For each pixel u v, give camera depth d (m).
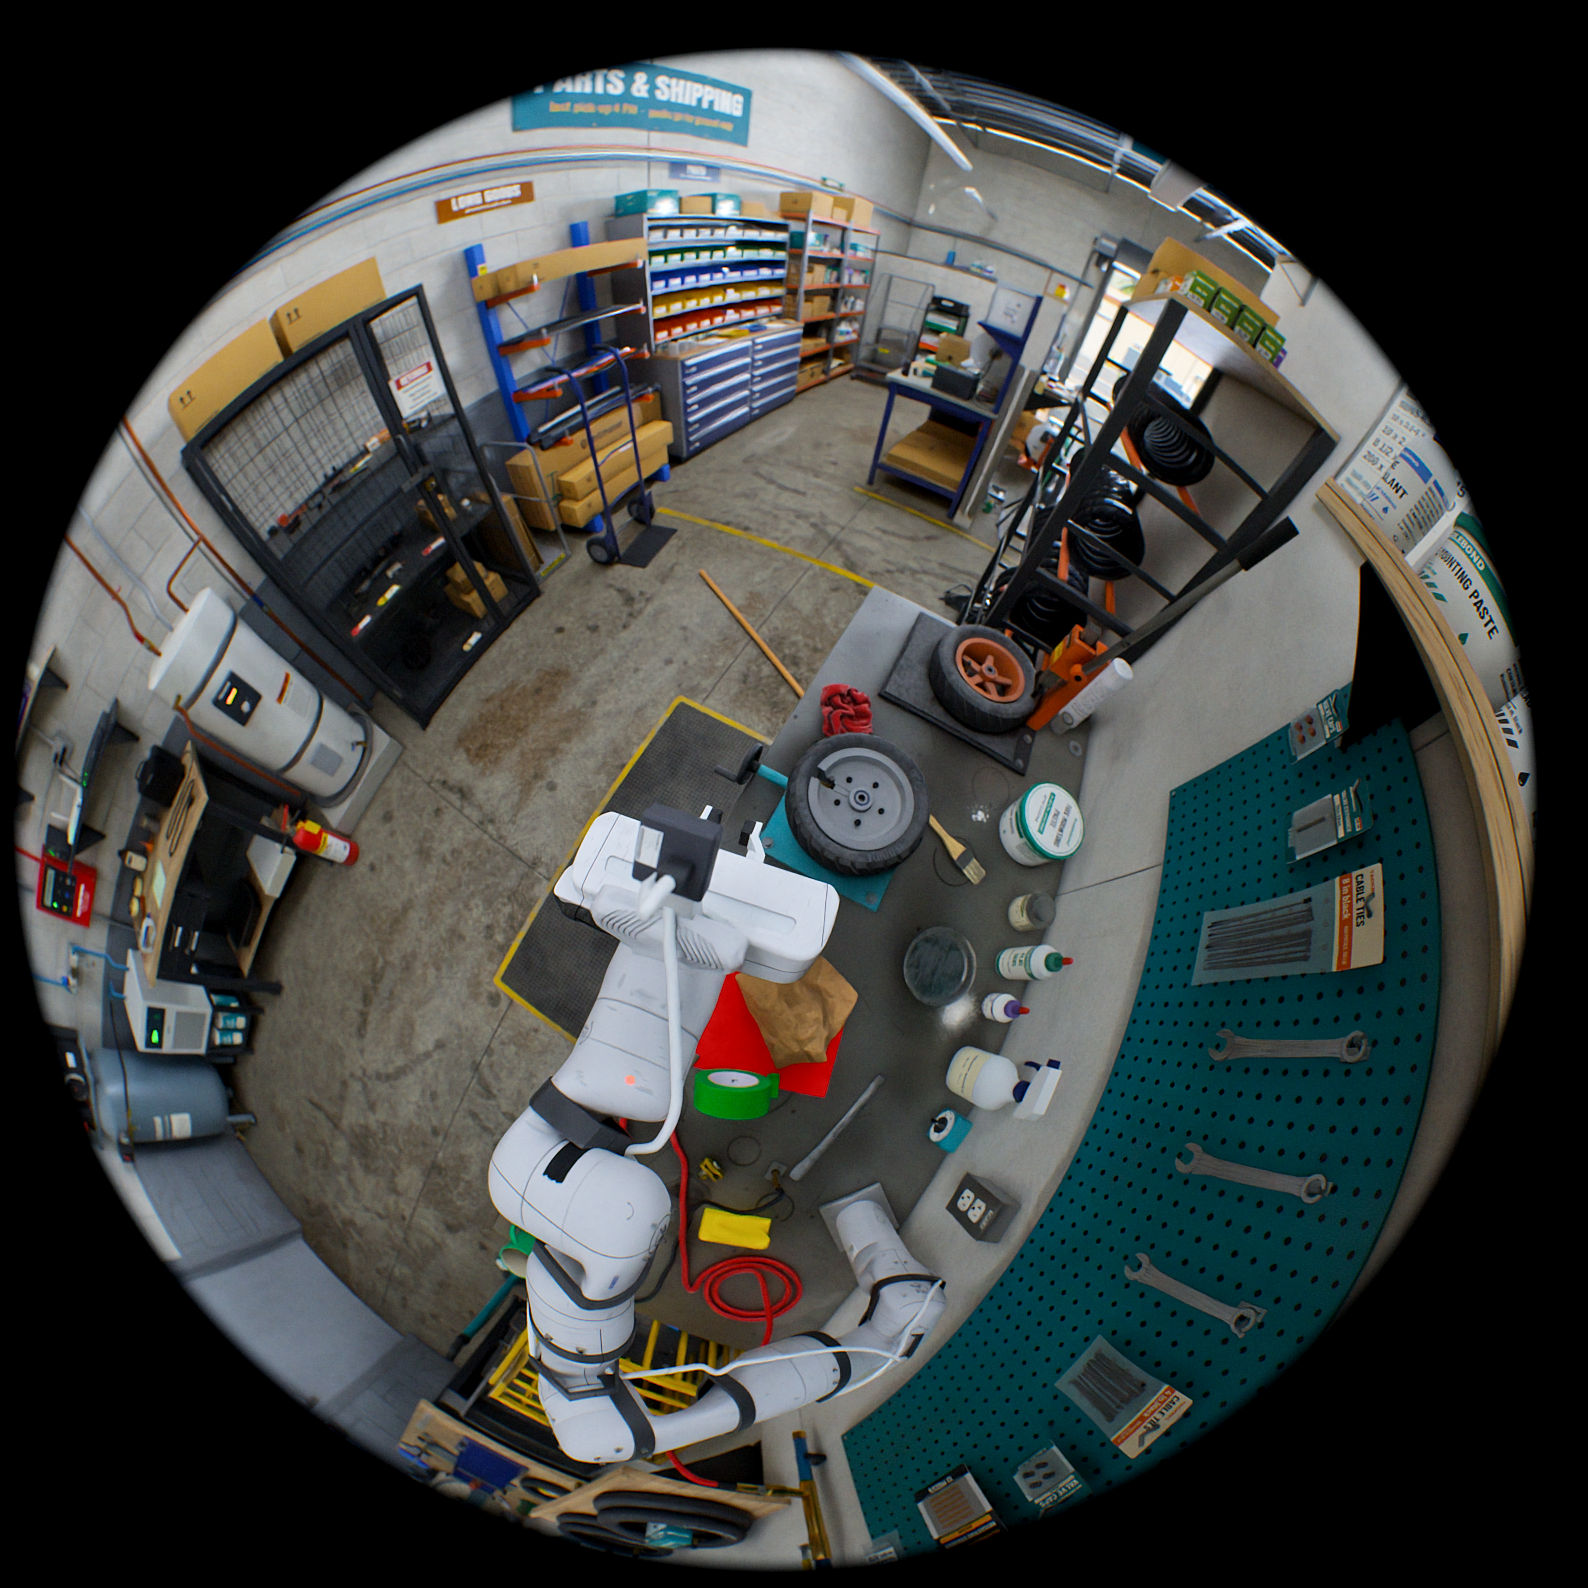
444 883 1.595
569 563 2.235
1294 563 0.309
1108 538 0.899
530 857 1.668
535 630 2.052
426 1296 0.815
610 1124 0.227
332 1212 0.873
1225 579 0.371
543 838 1.698
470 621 1.994
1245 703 0.433
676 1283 0.520
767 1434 0.250
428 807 1.698
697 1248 0.557
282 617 1.091
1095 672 0.711
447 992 1.446
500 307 0.974
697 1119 0.654
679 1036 0.212
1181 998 0.369
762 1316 0.495
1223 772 0.441
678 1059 0.210
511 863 1.652
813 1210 0.601
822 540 2.393
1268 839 0.321
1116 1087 0.391
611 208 0.758
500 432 1.635
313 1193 0.882
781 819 0.837
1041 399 2.316
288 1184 0.836
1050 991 0.683
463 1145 1.223
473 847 1.659
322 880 1.517
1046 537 0.738
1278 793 0.320
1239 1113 0.201
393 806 1.683
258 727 0.945
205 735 0.865
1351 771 0.200
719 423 2.590
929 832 0.856
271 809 1.398
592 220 0.782
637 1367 0.351
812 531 2.419
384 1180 1.062
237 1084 0.970
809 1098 0.679
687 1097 0.666
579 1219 0.137
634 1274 0.140
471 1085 1.327
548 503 1.858
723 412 2.559
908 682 0.957
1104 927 0.624
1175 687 0.651
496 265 0.718
